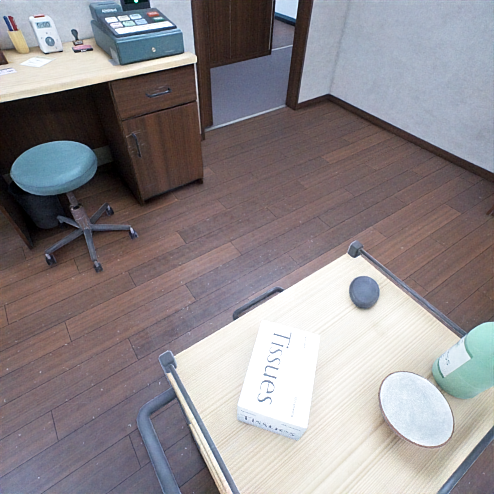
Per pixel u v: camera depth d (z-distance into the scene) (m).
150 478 1.053
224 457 0.422
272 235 1.815
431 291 1.562
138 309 1.484
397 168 2.273
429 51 2.165
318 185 2.133
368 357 0.516
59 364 1.306
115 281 1.591
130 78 1.451
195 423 0.449
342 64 2.752
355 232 1.836
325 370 0.501
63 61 1.468
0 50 1.390
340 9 2.485
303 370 0.431
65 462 1.083
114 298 1.523
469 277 1.622
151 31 1.442
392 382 0.462
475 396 0.478
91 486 1.040
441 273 1.638
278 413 0.394
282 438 0.438
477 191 2.097
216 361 0.510
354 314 0.569
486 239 1.803
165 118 1.669
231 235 1.813
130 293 1.543
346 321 0.560
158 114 1.634
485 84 1.986
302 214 1.937
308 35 2.464
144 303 1.506
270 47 3.819
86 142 1.994
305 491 0.399
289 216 1.924
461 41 2.003
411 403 0.461
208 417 0.455
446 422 0.422
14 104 1.673
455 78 2.102
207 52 2.250
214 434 0.440
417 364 0.509
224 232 1.829
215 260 1.688
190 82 1.623
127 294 1.539
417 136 2.457
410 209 1.974
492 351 0.391
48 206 1.746
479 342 0.404
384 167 2.281
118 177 2.178
